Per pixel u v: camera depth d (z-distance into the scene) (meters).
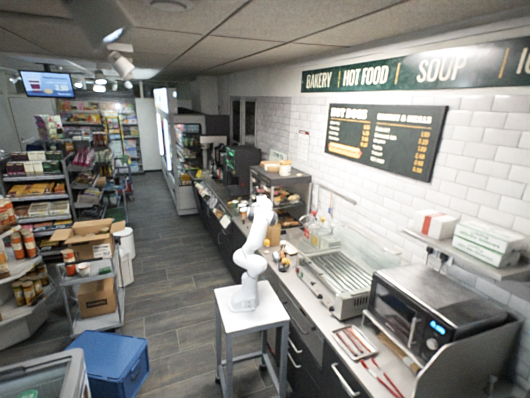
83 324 2.887
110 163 5.571
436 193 1.805
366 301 1.915
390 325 1.673
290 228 3.027
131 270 3.813
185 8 1.315
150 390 2.481
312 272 2.250
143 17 1.579
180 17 1.548
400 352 1.667
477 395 1.475
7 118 7.752
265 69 3.889
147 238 5.017
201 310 3.364
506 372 1.580
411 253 2.019
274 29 1.763
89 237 2.810
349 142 2.443
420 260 1.957
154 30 1.880
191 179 5.546
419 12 1.428
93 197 4.132
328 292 2.026
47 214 3.926
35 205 3.988
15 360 2.758
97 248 2.909
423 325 1.473
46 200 4.219
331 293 2.017
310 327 1.984
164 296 3.588
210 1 1.275
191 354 2.808
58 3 1.400
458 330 1.360
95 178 4.320
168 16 1.538
